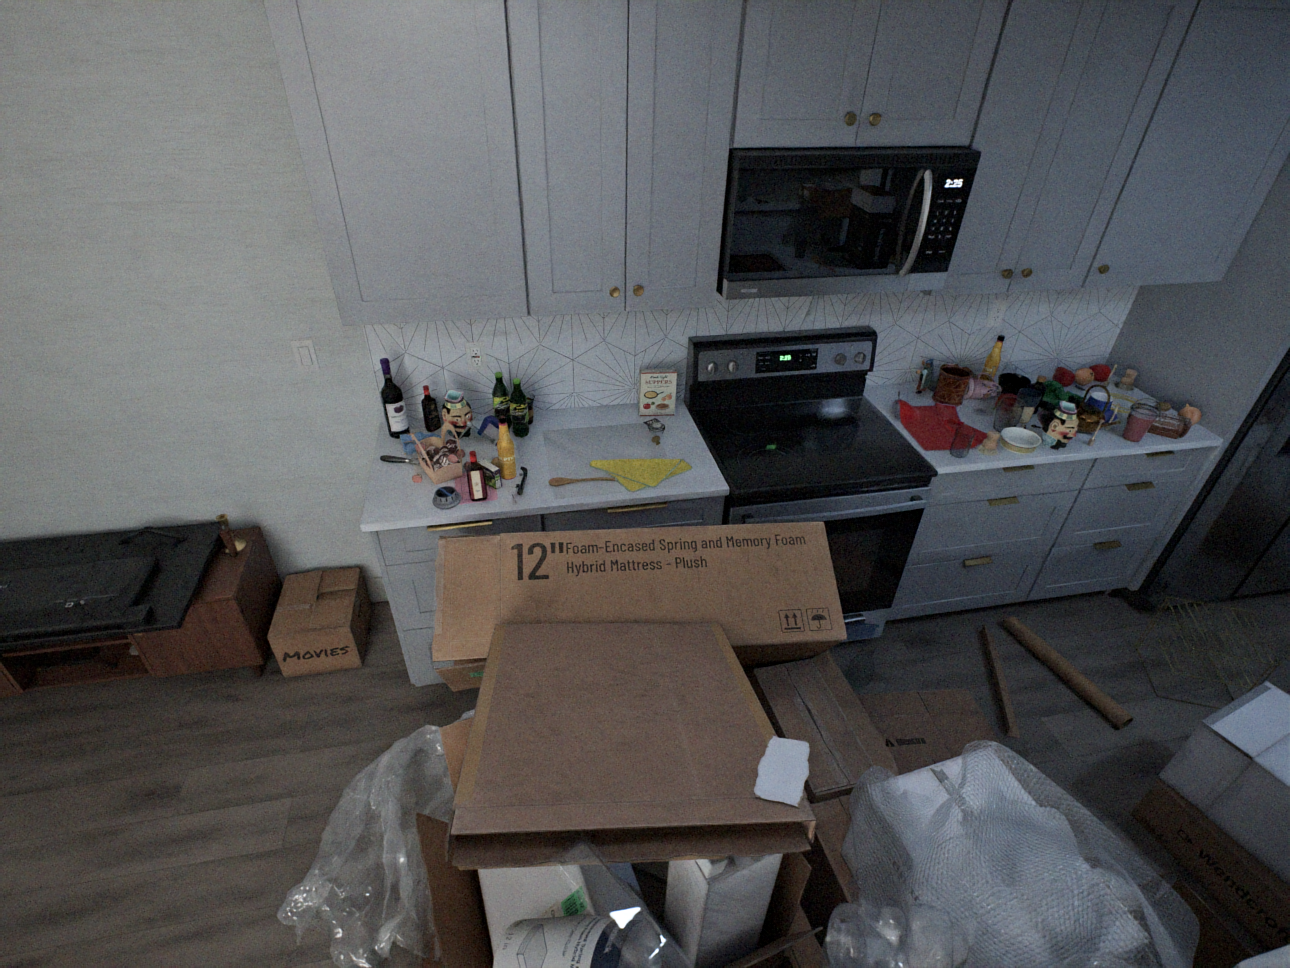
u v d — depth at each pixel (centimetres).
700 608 195.6
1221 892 212.3
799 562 204.7
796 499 239.5
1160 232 242.6
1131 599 318.5
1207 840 213.2
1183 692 280.2
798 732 197.0
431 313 208.5
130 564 242.4
